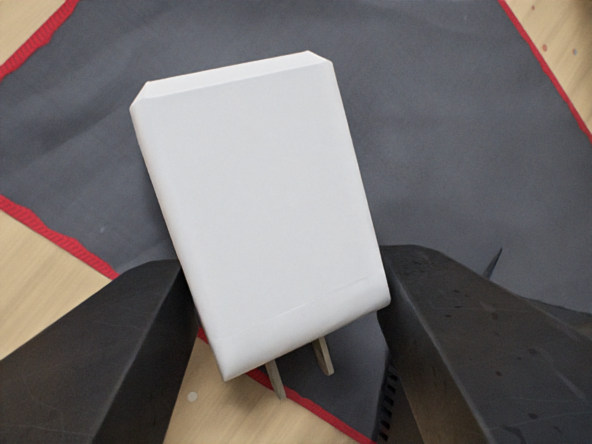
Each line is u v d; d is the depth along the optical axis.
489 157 0.177
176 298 0.094
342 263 0.085
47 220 0.114
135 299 0.086
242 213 0.076
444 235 0.170
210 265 0.074
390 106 0.155
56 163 0.114
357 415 0.160
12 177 0.110
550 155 0.192
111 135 0.119
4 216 0.111
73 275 0.119
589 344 0.063
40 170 0.113
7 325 0.113
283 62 0.079
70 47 0.113
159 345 0.080
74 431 0.053
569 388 0.055
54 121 0.113
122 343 0.071
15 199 0.111
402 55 0.156
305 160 0.080
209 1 0.127
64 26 0.112
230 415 0.141
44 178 0.113
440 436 0.065
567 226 0.201
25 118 0.111
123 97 0.120
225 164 0.074
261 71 0.076
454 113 0.168
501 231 0.183
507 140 0.181
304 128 0.079
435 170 0.166
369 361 0.160
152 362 0.076
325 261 0.083
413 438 0.138
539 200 0.191
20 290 0.114
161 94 0.069
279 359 0.136
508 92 0.179
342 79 0.147
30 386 0.062
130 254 0.124
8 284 0.113
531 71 0.184
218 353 0.078
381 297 0.091
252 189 0.076
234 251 0.076
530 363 0.060
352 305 0.087
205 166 0.073
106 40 0.117
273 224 0.078
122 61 0.119
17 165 0.111
